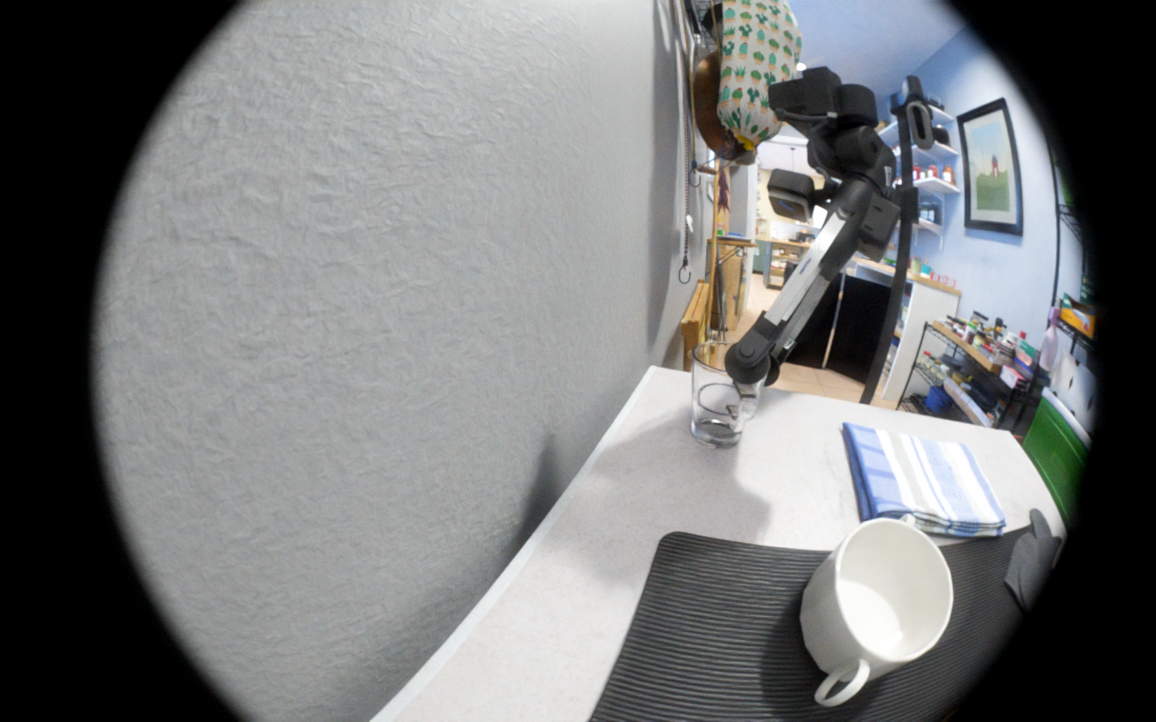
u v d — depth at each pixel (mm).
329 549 84
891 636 65
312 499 80
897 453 216
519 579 169
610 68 234
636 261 411
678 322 861
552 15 133
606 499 239
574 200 234
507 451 210
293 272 68
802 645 97
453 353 152
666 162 496
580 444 334
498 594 156
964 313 863
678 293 788
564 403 282
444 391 149
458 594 167
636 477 262
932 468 176
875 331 1436
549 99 169
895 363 1313
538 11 120
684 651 115
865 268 1958
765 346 206
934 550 79
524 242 188
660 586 160
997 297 533
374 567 106
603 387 371
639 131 343
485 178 144
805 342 1856
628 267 384
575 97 196
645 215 418
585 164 237
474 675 101
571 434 308
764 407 352
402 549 125
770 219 6100
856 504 190
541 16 125
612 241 322
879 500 162
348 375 97
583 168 235
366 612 95
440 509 152
